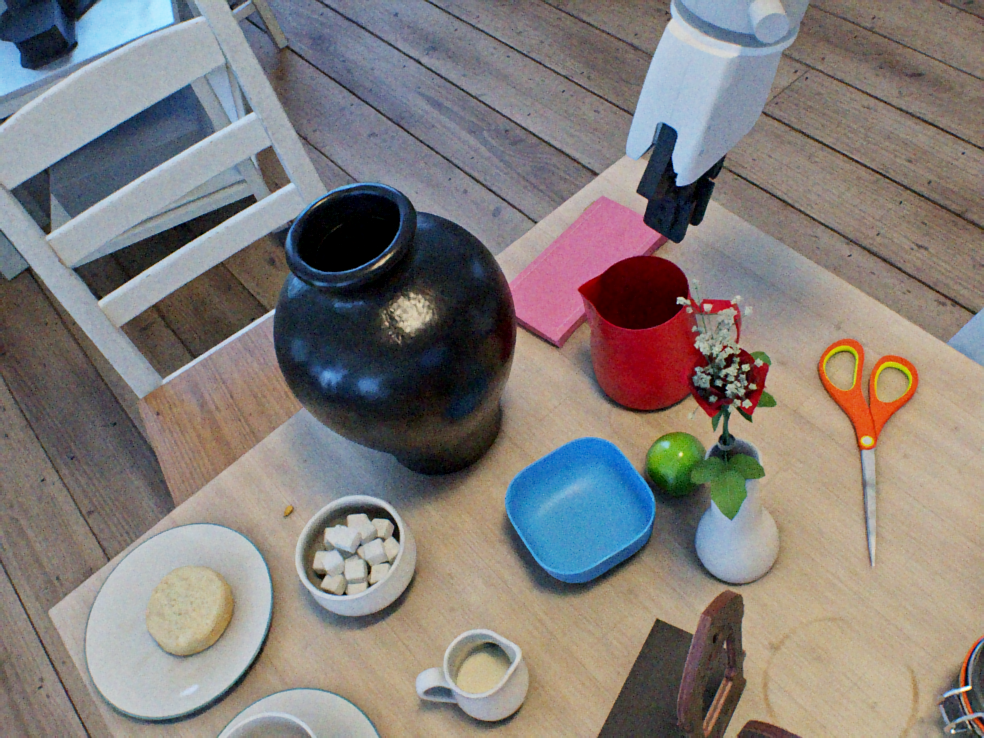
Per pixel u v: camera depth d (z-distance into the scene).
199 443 1.273
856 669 0.651
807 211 1.868
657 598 0.712
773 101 2.064
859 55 2.091
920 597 0.669
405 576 0.725
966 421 0.738
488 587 0.746
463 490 0.801
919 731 0.619
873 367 0.783
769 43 0.538
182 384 1.341
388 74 2.418
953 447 0.728
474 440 0.779
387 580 0.709
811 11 2.212
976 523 0.690
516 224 2.017
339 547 0.730
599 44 2.305
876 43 2.102
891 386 0.770
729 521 0.653
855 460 0.740
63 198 1.936
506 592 0.741
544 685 0.692
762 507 0.685
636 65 2.230
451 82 2.351
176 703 0.731
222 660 0.749
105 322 1.264
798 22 0.535
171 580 0.776
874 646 0.657
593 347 0.787
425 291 0.658
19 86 1.654
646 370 0.759
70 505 1.845
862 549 0.698
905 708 0.629
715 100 0.553
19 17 1.692
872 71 2.053
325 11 2.657
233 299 2.073
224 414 1.293
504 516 0.779
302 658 0.745
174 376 1.383
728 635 0.532
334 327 0.657
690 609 0.701
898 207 1.824
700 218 0.686
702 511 0.744
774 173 1.943
